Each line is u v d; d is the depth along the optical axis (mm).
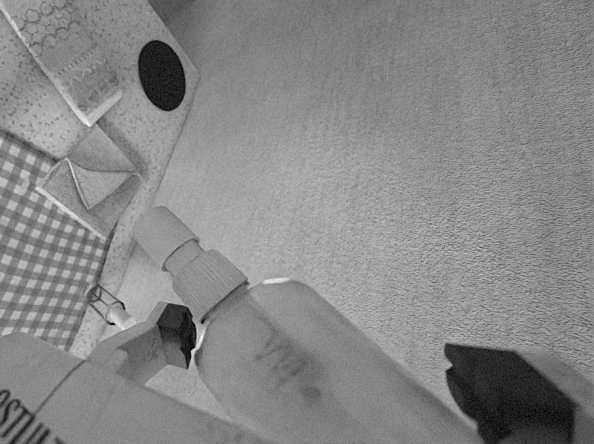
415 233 173
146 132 428
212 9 642
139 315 348
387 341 160
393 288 169
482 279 140
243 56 440
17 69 293
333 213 221
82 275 360
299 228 238
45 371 62
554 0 161
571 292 114
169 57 445
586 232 117
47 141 320
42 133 315
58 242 335
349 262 196
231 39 499
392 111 219
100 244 376
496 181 152
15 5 274
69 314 349
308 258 220
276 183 279
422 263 163
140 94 415
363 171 217
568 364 106
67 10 313
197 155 413
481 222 150
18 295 304
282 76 345
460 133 176
